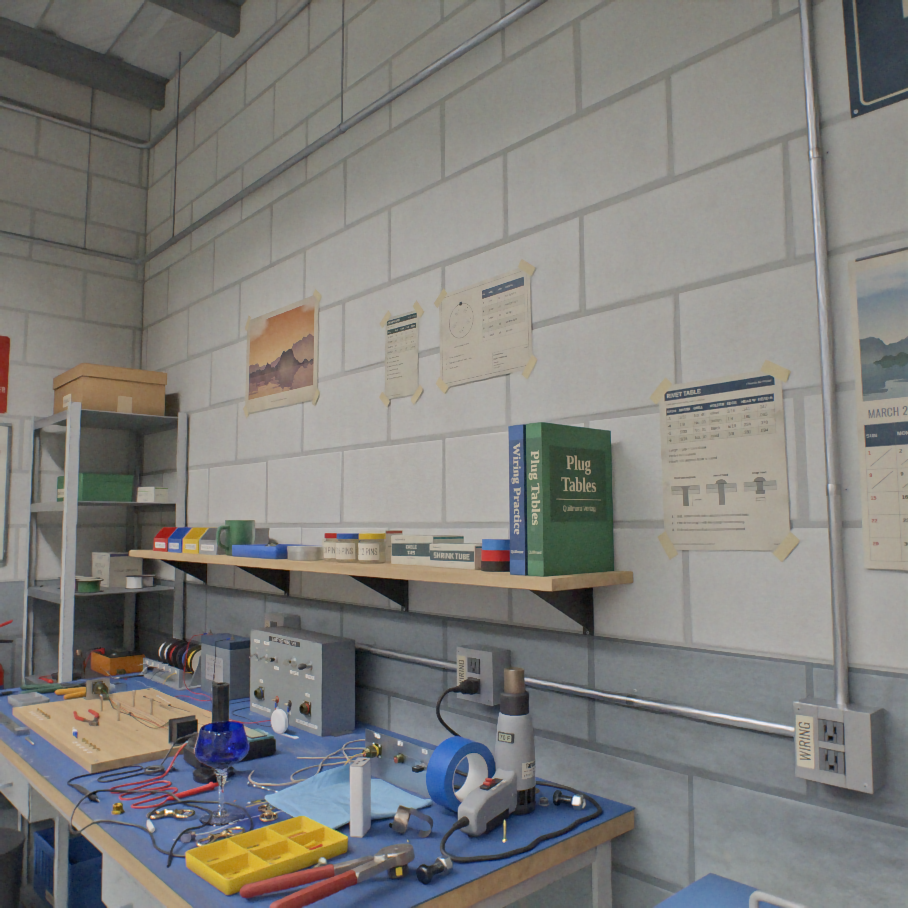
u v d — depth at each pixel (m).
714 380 1.252
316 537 2.097
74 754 1.567
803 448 1.143
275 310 2.330
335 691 1.784
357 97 2.073
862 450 1.074
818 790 1.096
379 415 1.919
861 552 1.072
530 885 1.167
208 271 2.706
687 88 1.319
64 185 2.970
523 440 1.283
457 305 1.724
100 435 3.003
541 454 1.251
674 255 1.322
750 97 1.231
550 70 1.558
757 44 1.227
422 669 1.748
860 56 1.104
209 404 2.640
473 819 1.173
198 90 2.867
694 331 1.286
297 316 2.233
